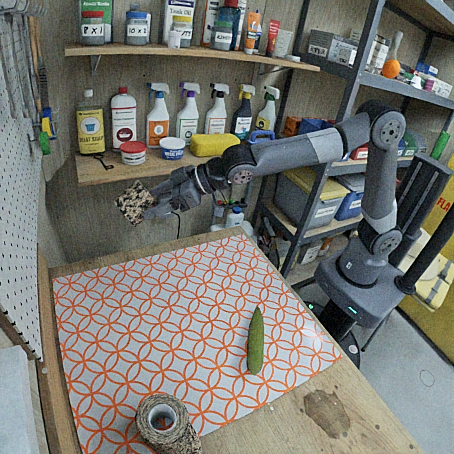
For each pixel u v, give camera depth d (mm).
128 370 494
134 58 916
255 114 1328
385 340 1645
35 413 308
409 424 1199
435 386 1384
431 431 1159
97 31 652
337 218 1654
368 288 846
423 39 1509
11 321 292
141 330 568
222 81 1140
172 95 1080
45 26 703
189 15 829
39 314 459
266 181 1656
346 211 1614
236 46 979
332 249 2128
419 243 1177
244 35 1043
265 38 1090
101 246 1374
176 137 1155
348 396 507
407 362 1519
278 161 567
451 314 1461
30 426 201
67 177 1072
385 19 1279
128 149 954
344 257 878
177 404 396
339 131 567
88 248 1341
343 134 560
